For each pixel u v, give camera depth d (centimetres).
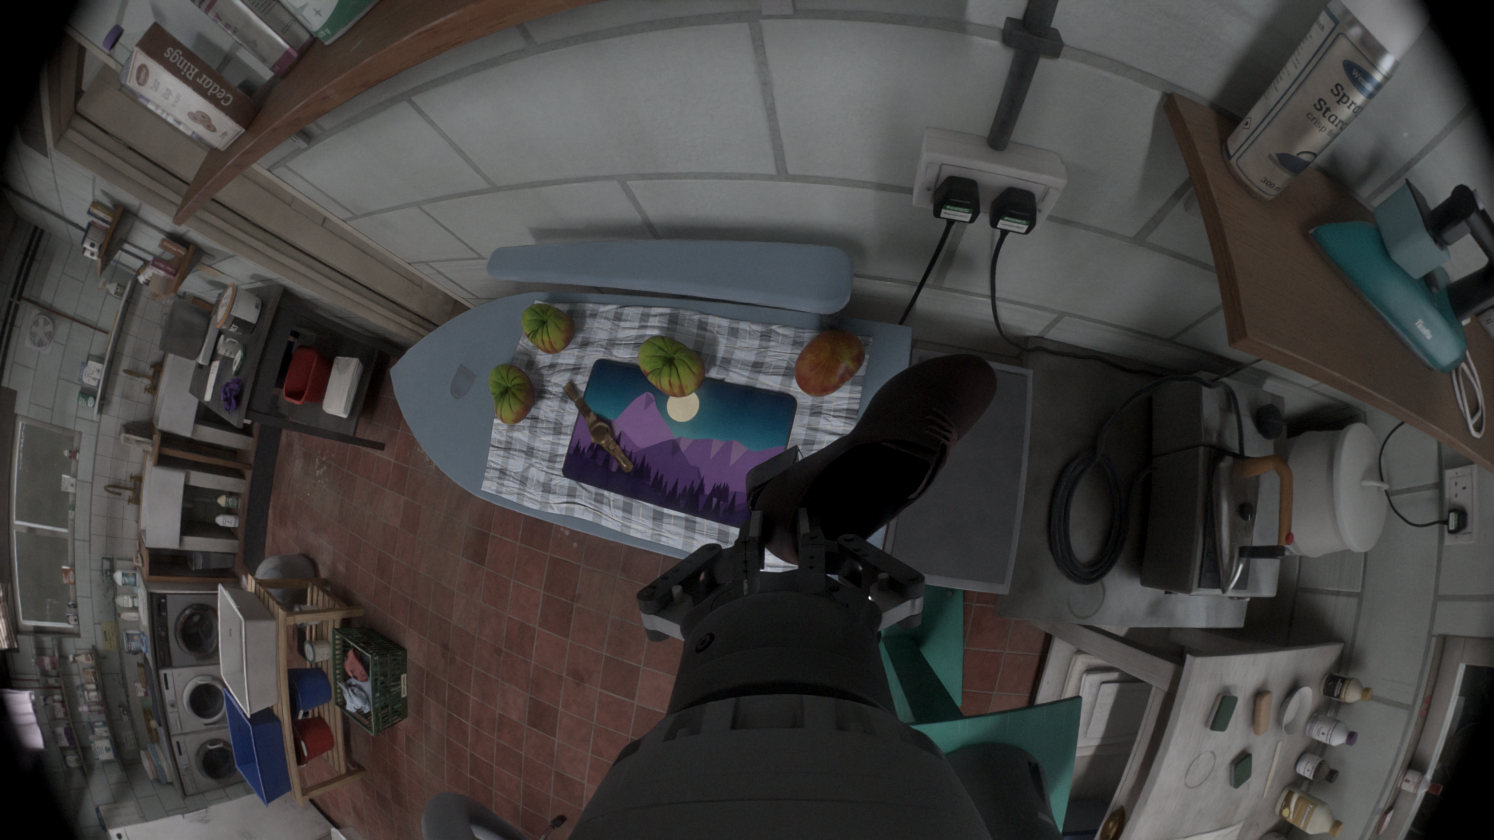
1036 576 65.2
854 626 14.1
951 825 5.8
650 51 33.8
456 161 52.4
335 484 196.5
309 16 15.3
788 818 5.7
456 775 151.3
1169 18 15.7
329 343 190.4
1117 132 28.6
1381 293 12.0
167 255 88.1
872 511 32.0
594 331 74.2
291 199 102.0
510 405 66.7
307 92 16.3
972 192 37.0
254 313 113.1
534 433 72.4
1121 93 24.5
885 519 29.8
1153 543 58.2
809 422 64.9
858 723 8.3
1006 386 61.8
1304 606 53.6
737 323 69.8
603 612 156.8
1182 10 14.4
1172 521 54.2
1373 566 34.6
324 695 150.9
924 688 89.6
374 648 161.6
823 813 5.8
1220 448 48.9
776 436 65.0
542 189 59.0
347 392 170.1
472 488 72.7
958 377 34.1
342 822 153.8
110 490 106.7
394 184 57.8
